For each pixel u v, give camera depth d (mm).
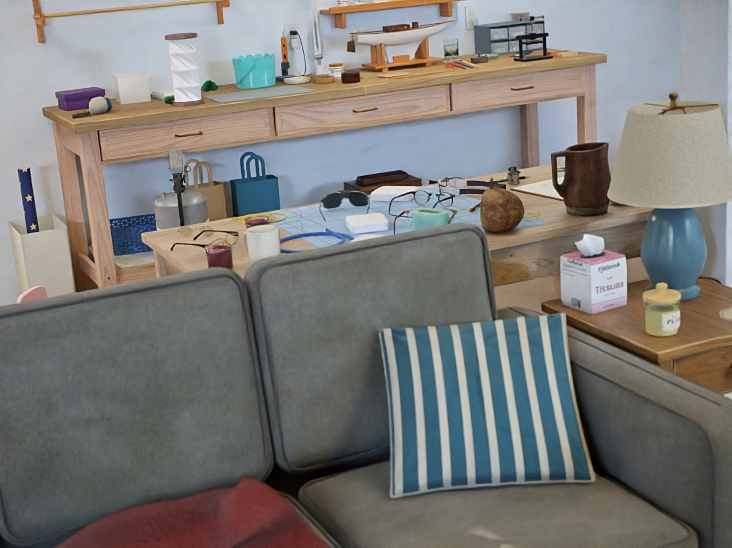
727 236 3072
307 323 2570
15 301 5215
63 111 4884
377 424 2652
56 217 5060
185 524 2246
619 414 2442
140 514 2242
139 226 5007
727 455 2224
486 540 2212
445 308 2703
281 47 5333
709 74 3019
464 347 2521
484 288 2762
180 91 4761
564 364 2519
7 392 2342
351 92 4964
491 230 3105
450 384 2464
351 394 2623
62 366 2371
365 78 5224
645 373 2463
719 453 2226
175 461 2478
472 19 5828
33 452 2355
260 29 5404
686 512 2295
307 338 2573
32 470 2353
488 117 5993
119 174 5282
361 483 2469
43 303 2380
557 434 2403
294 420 2587
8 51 4976
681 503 2301
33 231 4868
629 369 2491
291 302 2548
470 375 2471
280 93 4917
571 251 3199
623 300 2950
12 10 4948
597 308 2911
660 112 2999
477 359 2498
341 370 2613
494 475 2390
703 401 2304
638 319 2849
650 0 6242
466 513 2334
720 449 2225
